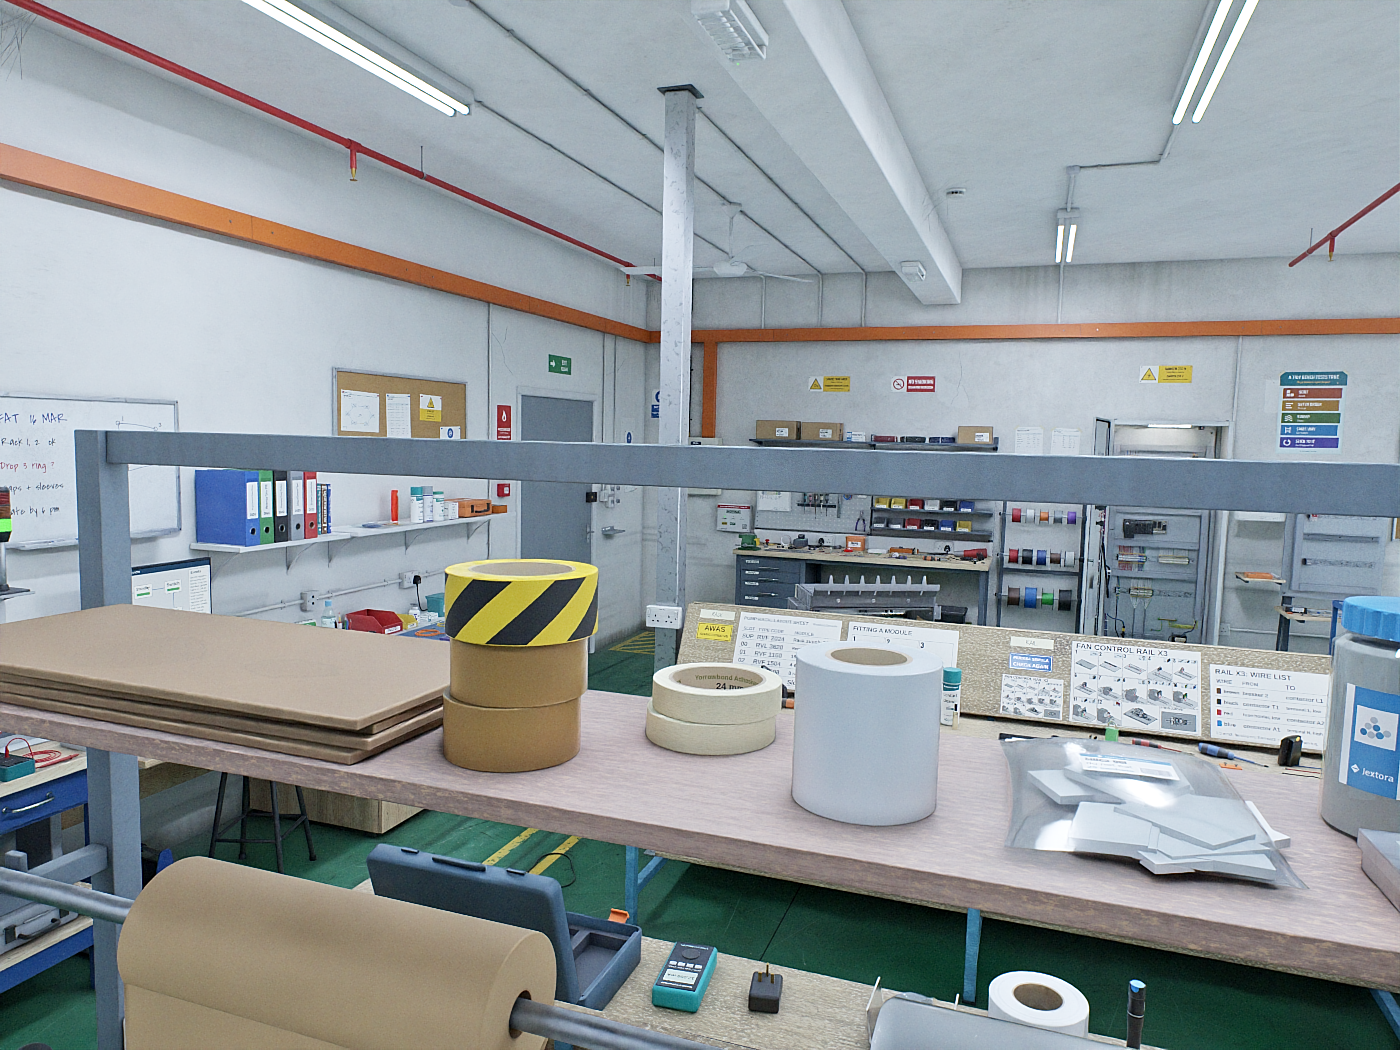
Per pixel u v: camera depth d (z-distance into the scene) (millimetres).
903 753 612
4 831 2731
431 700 780
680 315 3884
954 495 806
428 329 5584
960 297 7625
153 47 3524
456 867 1524
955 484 805
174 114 3906
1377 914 512
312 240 4569
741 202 5645
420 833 4278
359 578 5130
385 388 5228
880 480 826
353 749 711
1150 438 7193
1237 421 7057
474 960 810
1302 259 6174
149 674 808
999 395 7613
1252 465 729
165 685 775
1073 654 3468
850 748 613
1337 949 483
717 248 6978
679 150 3829
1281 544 7023
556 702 704
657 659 4044
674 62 3553
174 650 896
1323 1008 3093
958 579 7838
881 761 610
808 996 1725
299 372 4637
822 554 7533
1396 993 3188
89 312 3605
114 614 1059
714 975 1786
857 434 7771
